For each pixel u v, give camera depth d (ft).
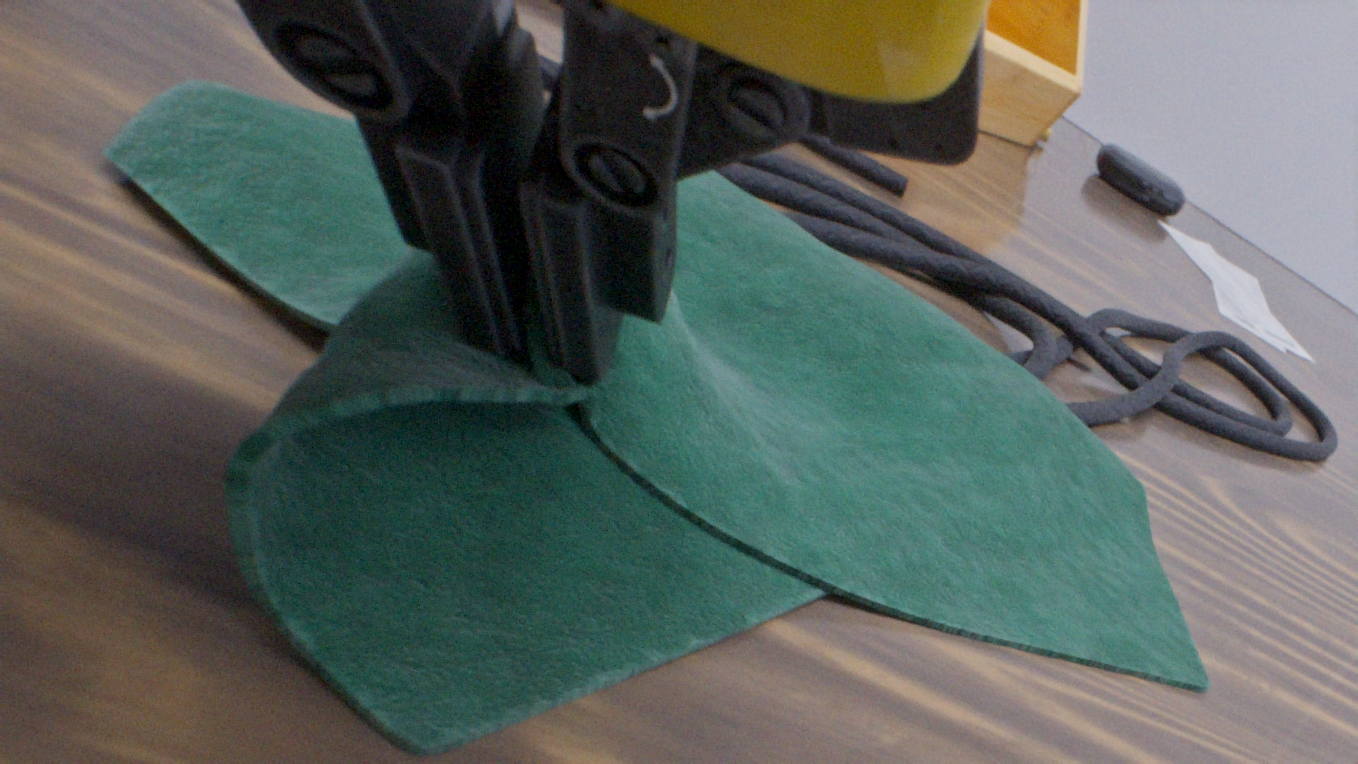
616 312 0.489
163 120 0.566
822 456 0.684
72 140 0.567
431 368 0.438
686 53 0.329
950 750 0.579
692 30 0.300
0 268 0.478
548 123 0.374
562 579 0.491
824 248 0.834
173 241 0.548
